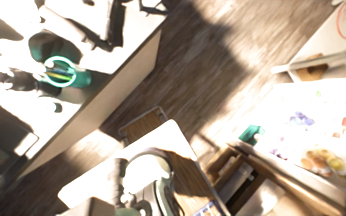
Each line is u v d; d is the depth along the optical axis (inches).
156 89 53.90
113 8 15.25
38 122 15.99
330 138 34.29
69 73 14.62
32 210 50.15
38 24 14.75
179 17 52.06
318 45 59.40
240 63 60.30
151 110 49.08
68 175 51.19
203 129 60.79
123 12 16.33
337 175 33.67
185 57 54.65
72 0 15.10
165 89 54.67
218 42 56.78
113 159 4.88
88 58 16.20
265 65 63.21
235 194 51.19
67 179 51.30
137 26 16.87
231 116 63.00
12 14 13.88
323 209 29.58
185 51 54.33
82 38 13.91
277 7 60.47
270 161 47.19
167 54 52.98
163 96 54.88
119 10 16.22
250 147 51.98
